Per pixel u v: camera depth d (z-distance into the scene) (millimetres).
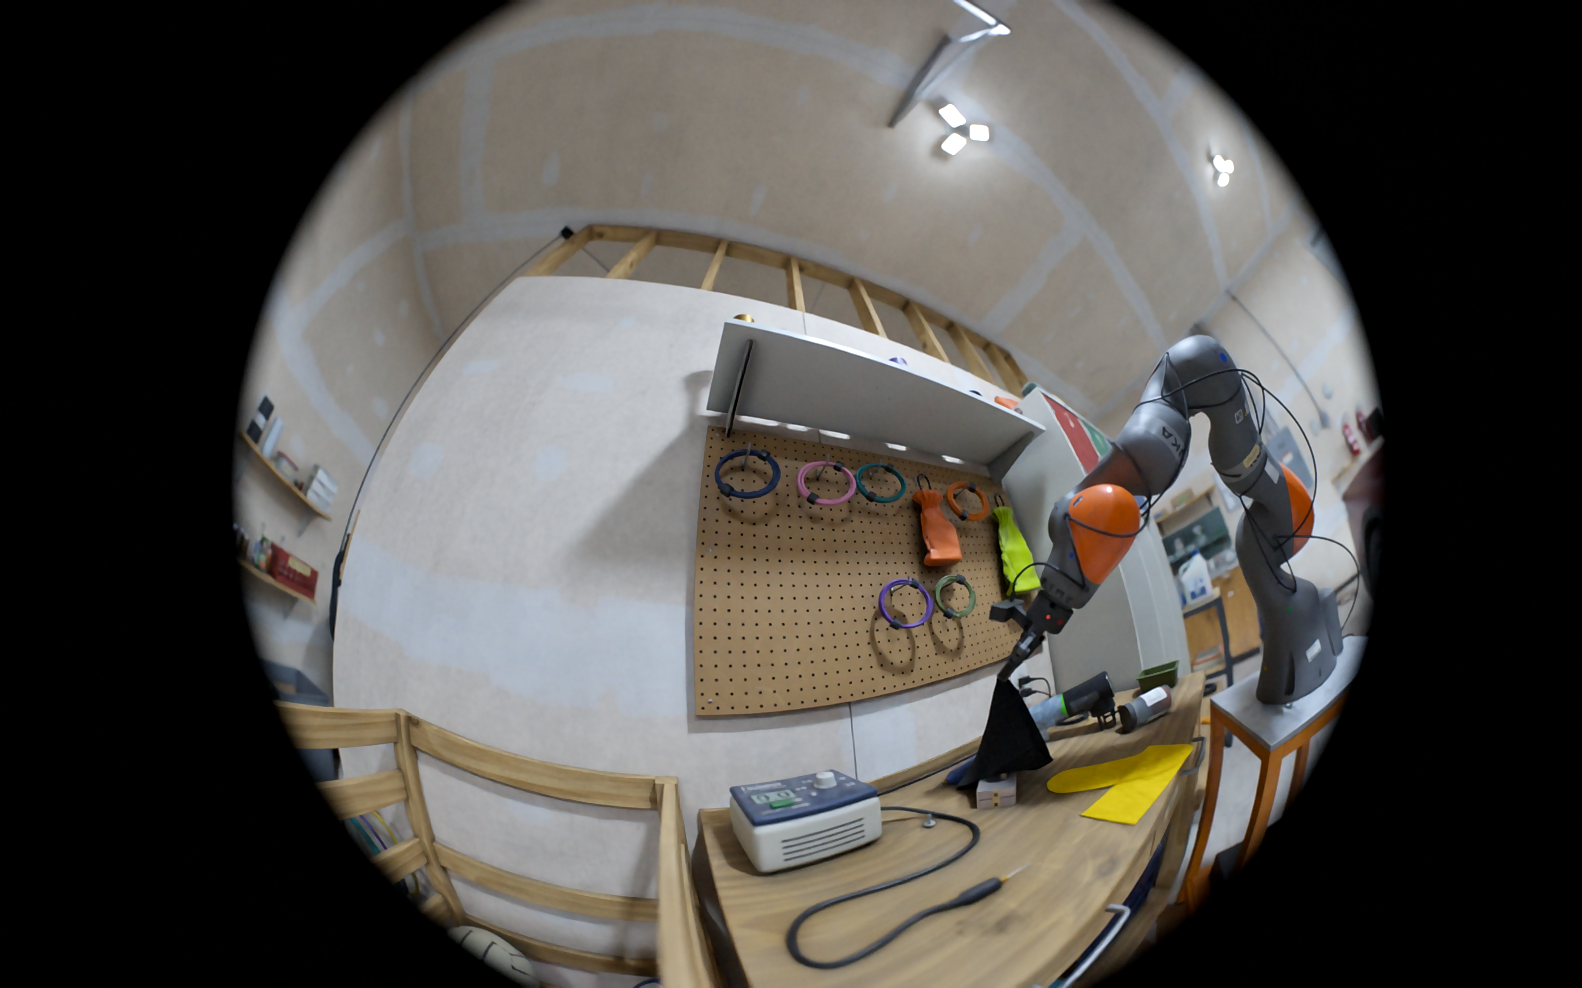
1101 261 1344
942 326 2011
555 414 610
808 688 525
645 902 183
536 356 654
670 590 546
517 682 343
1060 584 386
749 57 512
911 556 760
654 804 320
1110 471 400
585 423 632
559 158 720
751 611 563
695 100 685
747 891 169
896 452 960
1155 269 1208
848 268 1662
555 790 261
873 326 1431
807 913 130
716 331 948
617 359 753
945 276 1691
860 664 582
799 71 608
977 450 1005
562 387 648
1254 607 732
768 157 1033
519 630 390
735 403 715
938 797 378
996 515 910
